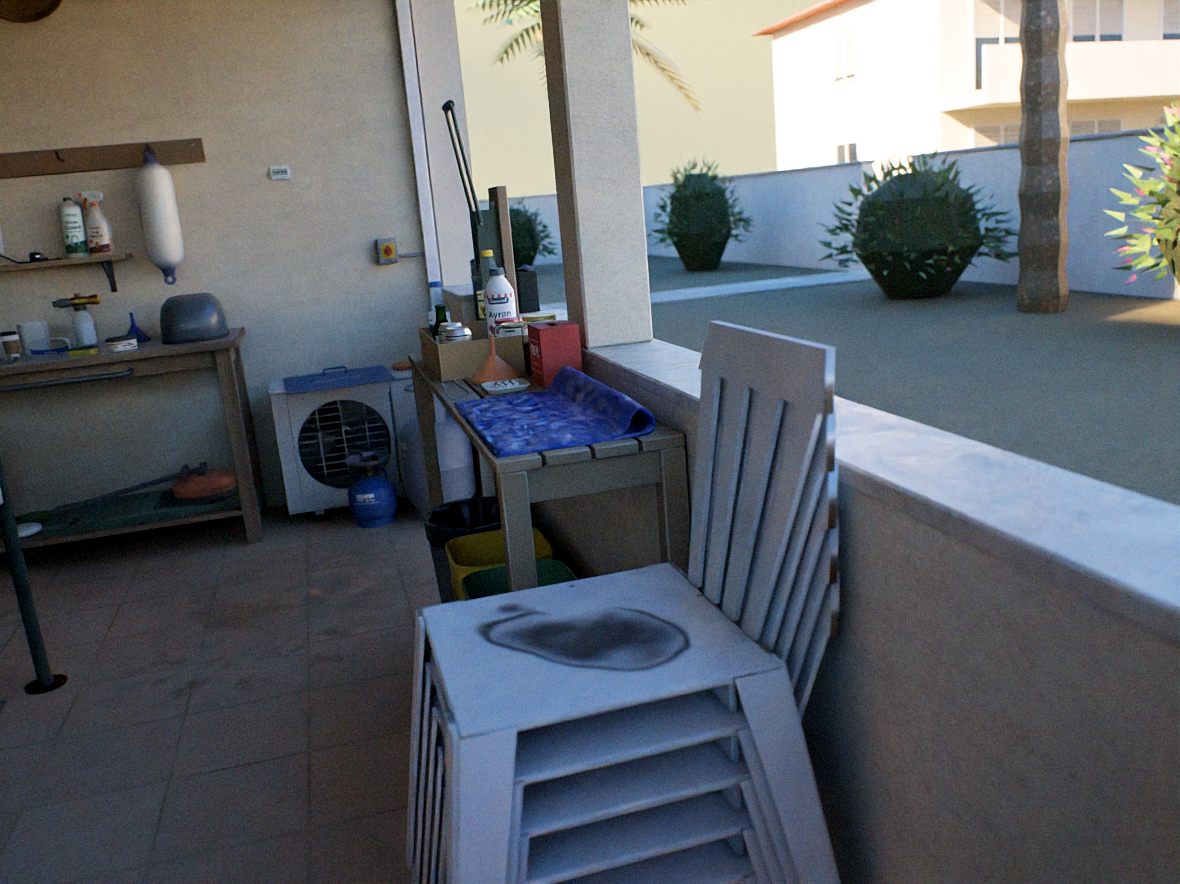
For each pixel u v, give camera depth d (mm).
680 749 1208
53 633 3217
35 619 2779
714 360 1363
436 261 4424
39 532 3872
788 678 1126
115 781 2291
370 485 4040
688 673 1120
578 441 1610
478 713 1070
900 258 10181
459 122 4375
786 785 1127
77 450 4205
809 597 1157
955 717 987
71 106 3928
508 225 2739
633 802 1109
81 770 2350
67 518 3945
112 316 4136
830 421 1092
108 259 3902
